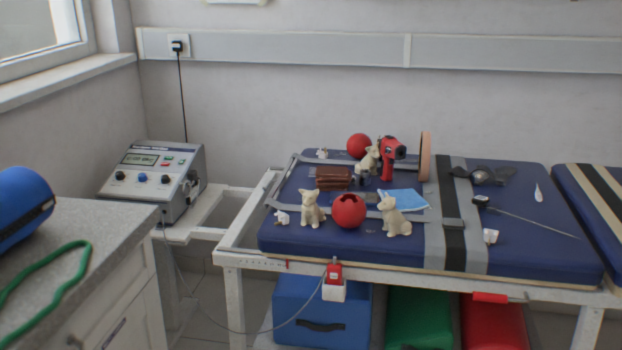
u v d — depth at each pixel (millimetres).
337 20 1785
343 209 1292
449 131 1862
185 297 2124
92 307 987
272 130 1998
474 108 1812
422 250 1254
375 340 1579
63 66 1661
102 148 1801
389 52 1728
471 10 1688
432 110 1844
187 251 2313
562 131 1783
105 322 1022
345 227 1315
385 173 1606
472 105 1809
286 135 1994
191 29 1837
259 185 1810
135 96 2000
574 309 2035
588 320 1256
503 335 1455
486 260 1222
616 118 1732
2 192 919
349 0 1751
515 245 1261
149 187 1609
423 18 1727
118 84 1874
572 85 1718
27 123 1431
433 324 1510
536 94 1752
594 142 1777
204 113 2026
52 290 863
